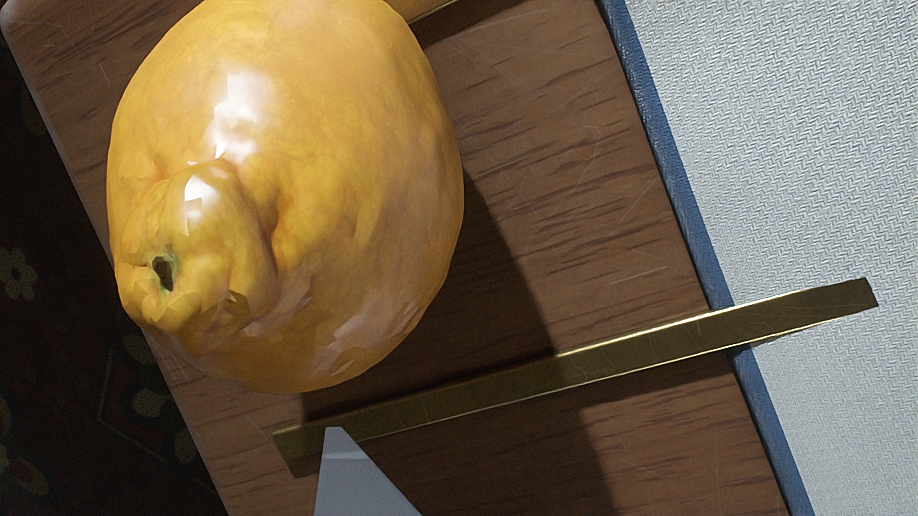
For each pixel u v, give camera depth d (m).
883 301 0.191
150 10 0.230
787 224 0.192
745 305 0.201
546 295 0.219
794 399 0.205
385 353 0.189
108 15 0.234
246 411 0.264
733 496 0.220
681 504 0.226
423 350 0.236
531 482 0.239
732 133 0.190
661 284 0.208
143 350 1.396
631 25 0.189
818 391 0.202
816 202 0.189
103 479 1.524
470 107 0.210
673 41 0.188
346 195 0.159
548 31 0.198
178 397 0.271
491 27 0.202
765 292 0.199
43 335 1.458
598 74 0.197
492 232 0.218
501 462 0.240
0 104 1.329
